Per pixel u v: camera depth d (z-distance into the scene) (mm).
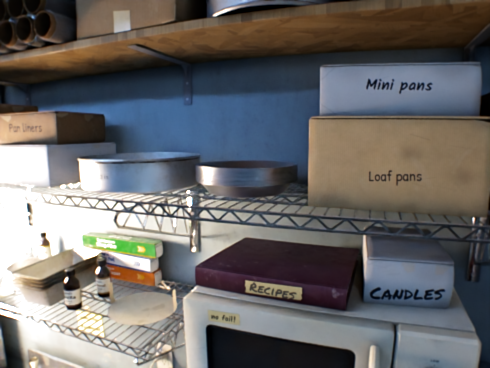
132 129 1107
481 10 528
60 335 1397
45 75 1090
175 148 1060
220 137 1003
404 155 546
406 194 553
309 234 951
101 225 1213
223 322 598
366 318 539
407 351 494
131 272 1098
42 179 857
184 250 1101
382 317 537
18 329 1504
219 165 857
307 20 613
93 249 1149
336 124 581
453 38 689
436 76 538
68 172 901
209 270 649
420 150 535
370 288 582
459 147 512
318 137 596
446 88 536
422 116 528
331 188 600
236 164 880
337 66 583
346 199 592
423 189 542
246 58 939
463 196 519
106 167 740
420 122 530
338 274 619
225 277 636
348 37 717
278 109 932
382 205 570
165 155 1036
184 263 1109
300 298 584
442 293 547
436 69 536
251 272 630
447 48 768
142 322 857
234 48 826
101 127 1033
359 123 566
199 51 851
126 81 1091
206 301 608
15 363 1556
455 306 557
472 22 586
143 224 833
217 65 975
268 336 574
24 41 771
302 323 547
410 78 550
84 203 1228
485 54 742
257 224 604
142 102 1080
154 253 1059
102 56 866
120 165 736
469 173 512
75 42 772
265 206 985
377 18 589
